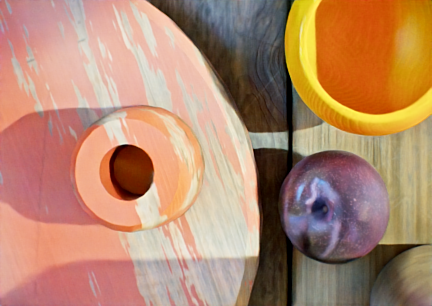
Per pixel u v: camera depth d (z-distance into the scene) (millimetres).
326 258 429
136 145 405
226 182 440
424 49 438
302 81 405
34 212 455
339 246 420
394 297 391
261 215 458
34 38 450
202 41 473
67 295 455
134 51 443
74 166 410
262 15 468
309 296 472
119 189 429
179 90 441
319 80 441
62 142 451
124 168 432
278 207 443
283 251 473
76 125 449
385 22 449
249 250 442
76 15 446
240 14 469
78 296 454
